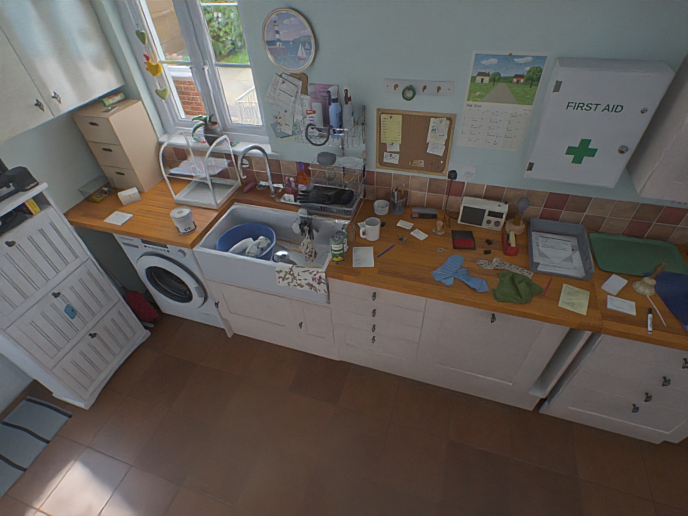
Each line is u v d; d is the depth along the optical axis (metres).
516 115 1.642
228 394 2.346
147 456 2.098
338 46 1.688
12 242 1.723
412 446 2.062
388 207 2.079
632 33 1.341
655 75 1.283
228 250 2.264
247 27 1.760
